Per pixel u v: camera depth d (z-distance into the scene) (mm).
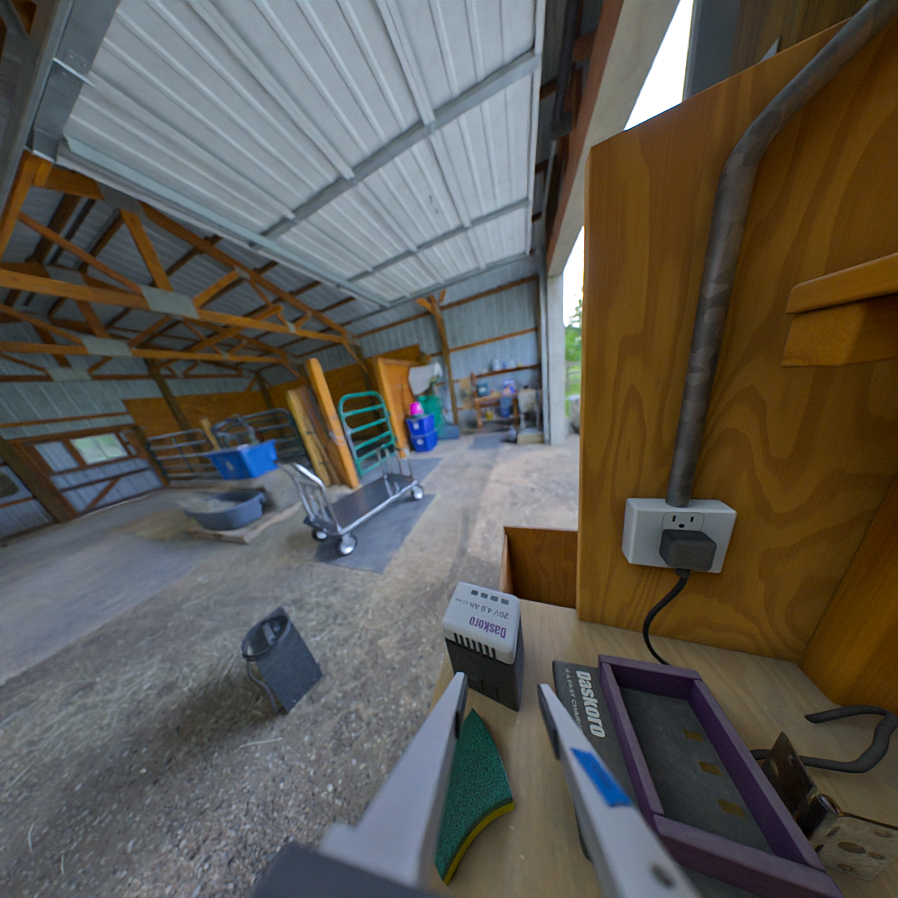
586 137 1165
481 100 1202
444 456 4114
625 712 211
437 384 5825
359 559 1822
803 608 248
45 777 905
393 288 3216
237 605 1590
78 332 4761
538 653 327
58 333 3340
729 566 258
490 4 919
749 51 374
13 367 4129
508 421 5587
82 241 3158
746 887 150
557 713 90
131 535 3170
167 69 940
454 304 5023
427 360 5687
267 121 1157
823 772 204
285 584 1704
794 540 229
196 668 1216
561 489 2297
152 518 3714
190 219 1599
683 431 215
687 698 235
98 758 932
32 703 1194
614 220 192
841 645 229
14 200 1427
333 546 2056
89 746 975
